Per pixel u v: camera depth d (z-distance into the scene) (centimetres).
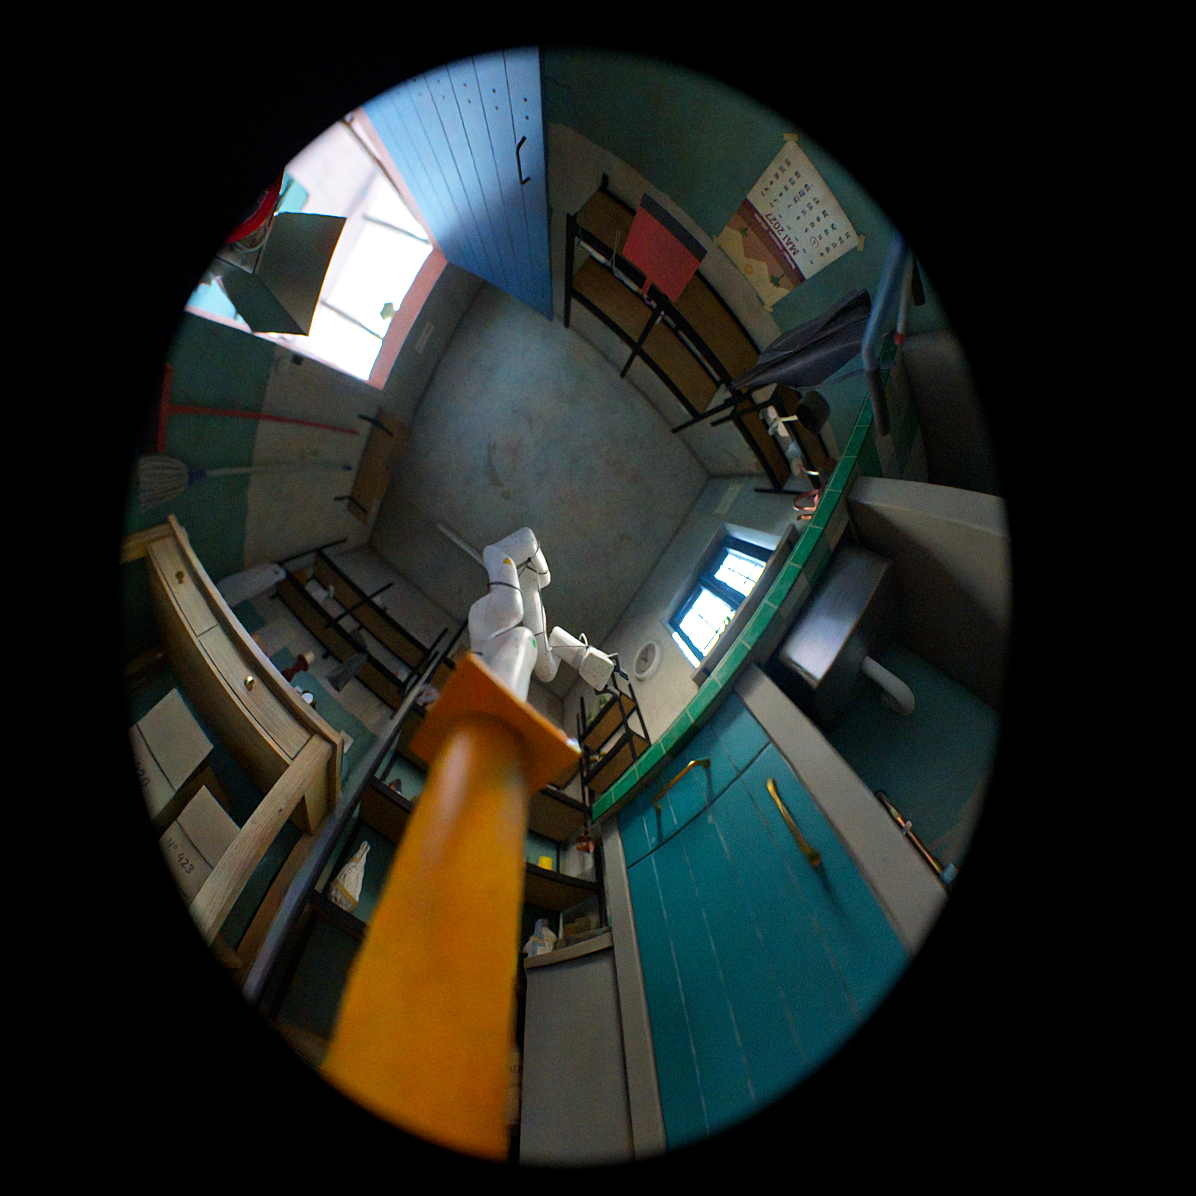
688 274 48.7
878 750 36.3
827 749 25.8
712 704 51.1
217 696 35.0
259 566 83.9
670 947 29.4
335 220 25.6
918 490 19.5
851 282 24.2
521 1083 25.5
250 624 80.6
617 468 197.8
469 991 9.6
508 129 25.1
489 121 22.8
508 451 191.8
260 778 46.1
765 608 47.1
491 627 62.5
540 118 21.4
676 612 176.6
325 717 93.7
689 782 48.2
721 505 166.5
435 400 174.6
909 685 33.2
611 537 215.8
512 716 32.7
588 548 218.5
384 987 7.6
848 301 20.0
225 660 36.6
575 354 168.1
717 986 19.5
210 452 39.8
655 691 146.1
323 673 106.3
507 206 53.7
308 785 43.0
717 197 33.9
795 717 33.3
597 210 54.9
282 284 24.4
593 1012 30.6
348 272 172.1
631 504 207.2
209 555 53.8
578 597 232.2
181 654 30.8
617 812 62.5
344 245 146.8
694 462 195.2
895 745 32.1
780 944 17.1
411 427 180.0
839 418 59.5
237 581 68.0
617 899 44.4
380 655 146.5
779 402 69.6
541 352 167.0
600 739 161.4
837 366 35.3
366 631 149.0
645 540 216.9
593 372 173.0
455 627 228.8
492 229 67.7
